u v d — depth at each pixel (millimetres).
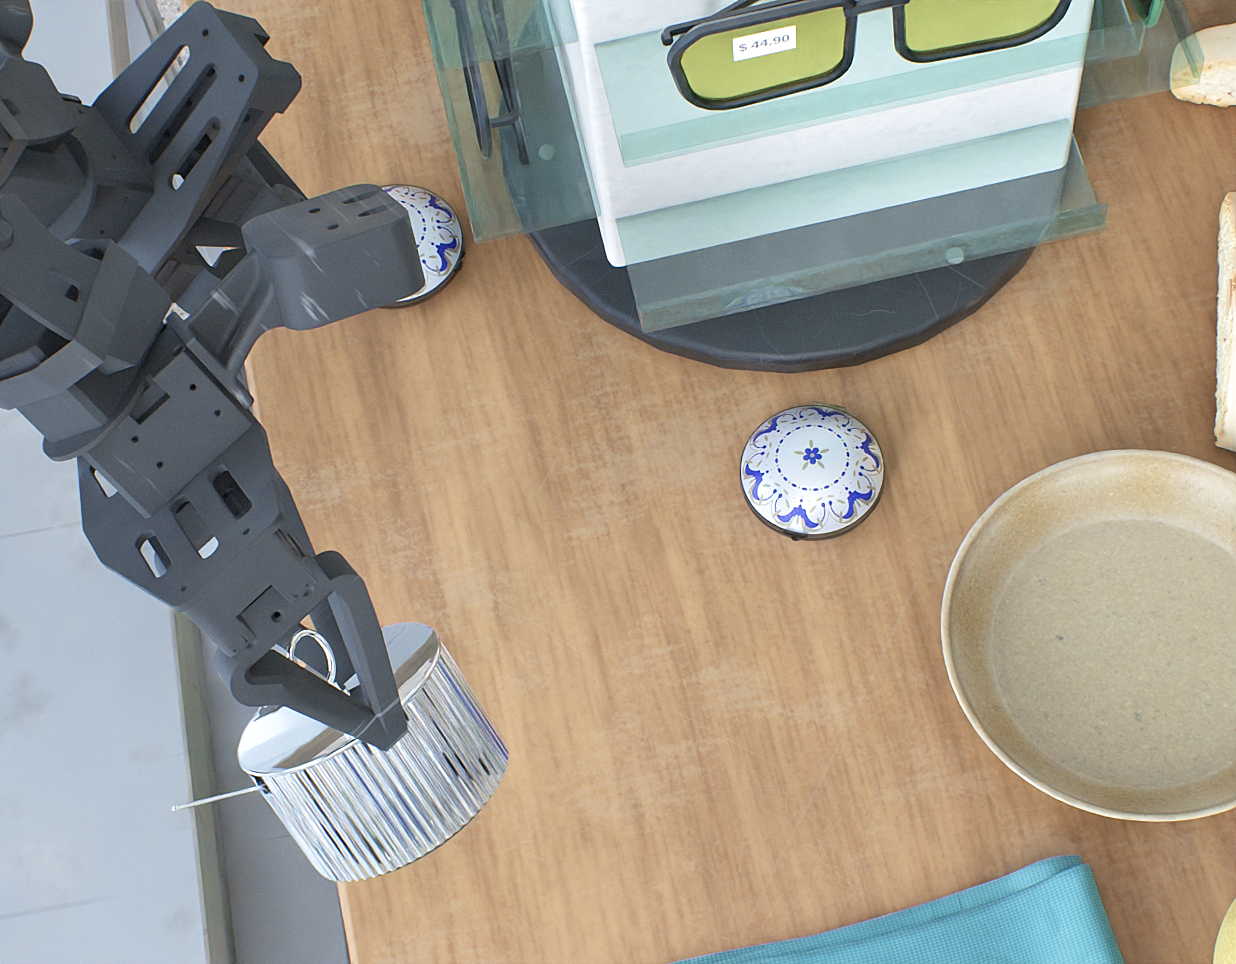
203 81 946
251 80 914
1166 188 1071
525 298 1070
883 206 1000
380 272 811
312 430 1051
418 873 970
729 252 1054
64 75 1137
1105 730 971
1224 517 995
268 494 784
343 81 1121
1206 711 971
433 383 1056
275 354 1067
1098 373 1038
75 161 912
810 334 1041
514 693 998
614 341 1059
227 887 1584
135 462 813
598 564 1018
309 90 1121
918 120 951
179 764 998
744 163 952
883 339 1039
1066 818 962
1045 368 1040
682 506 1026
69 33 1146
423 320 1069
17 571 1038
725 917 955
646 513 1026
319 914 1580
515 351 1060
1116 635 986
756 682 993
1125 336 1044
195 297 981
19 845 989
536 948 955
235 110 918
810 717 985
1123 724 971
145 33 1276
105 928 973
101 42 1143
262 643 809
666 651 1001
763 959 942
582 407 1047
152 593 785
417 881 969
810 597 1006
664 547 1019
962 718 981
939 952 938
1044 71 940
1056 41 925
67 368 785
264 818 1608
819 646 997
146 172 941
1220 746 965
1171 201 1068
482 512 1031
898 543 1013
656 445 1038
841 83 919
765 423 1024
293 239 811
